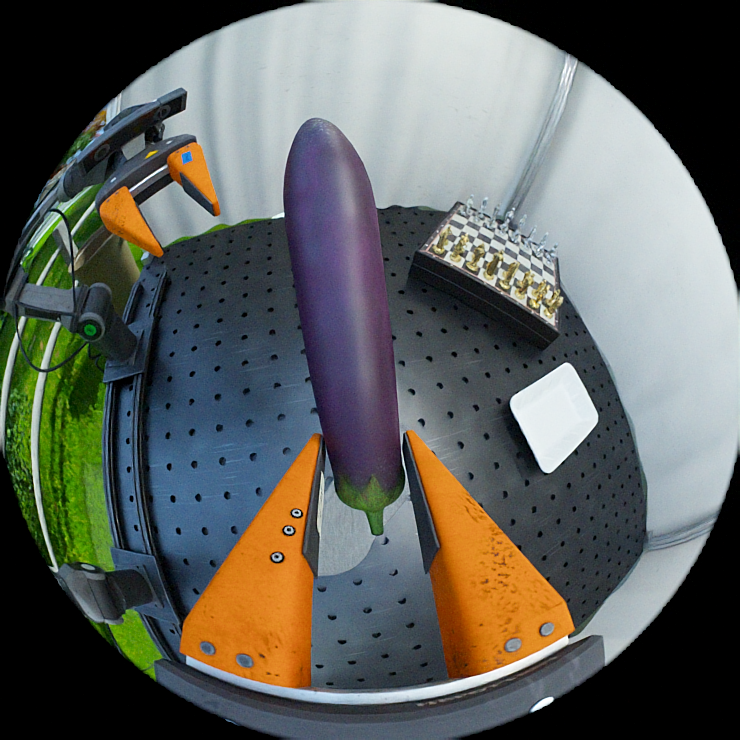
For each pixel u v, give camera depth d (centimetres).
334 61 25.1
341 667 20.8
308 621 5.2
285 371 42.0
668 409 33.3
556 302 43.6
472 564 5.6
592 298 54.5
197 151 12.6
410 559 31.2
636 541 30.7
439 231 54.6
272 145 43.0
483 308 51.9
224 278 49.7
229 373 40.5
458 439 40.2
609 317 49.7
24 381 79.6
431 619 26.5
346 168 10.3
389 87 34.1
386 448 10.7
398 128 45.0
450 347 47.9
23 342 93.3
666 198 16.6
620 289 43.6
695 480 18.6
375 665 21.5
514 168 57.8
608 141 24.3
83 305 22.4
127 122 5.6
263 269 51.7
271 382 40.8
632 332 43.8
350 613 26.4
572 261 59.5
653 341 37.1
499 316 51.1
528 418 42.9
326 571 28.9
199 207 50.1
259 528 6.9
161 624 17.1
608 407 47.1
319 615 25.7
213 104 25.8
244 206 56.5
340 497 10.9
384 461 10.6
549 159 49.2
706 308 16.3
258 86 26.2
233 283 49.2
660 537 24.2
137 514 25.4
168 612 18.1
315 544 7.8
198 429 35.7
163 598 19.3
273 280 50.4
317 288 10.6
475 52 20.4
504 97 34.0
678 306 26.5
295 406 39.6
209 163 41.3
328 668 20.4
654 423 38.0
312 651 22.1
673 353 30.1
